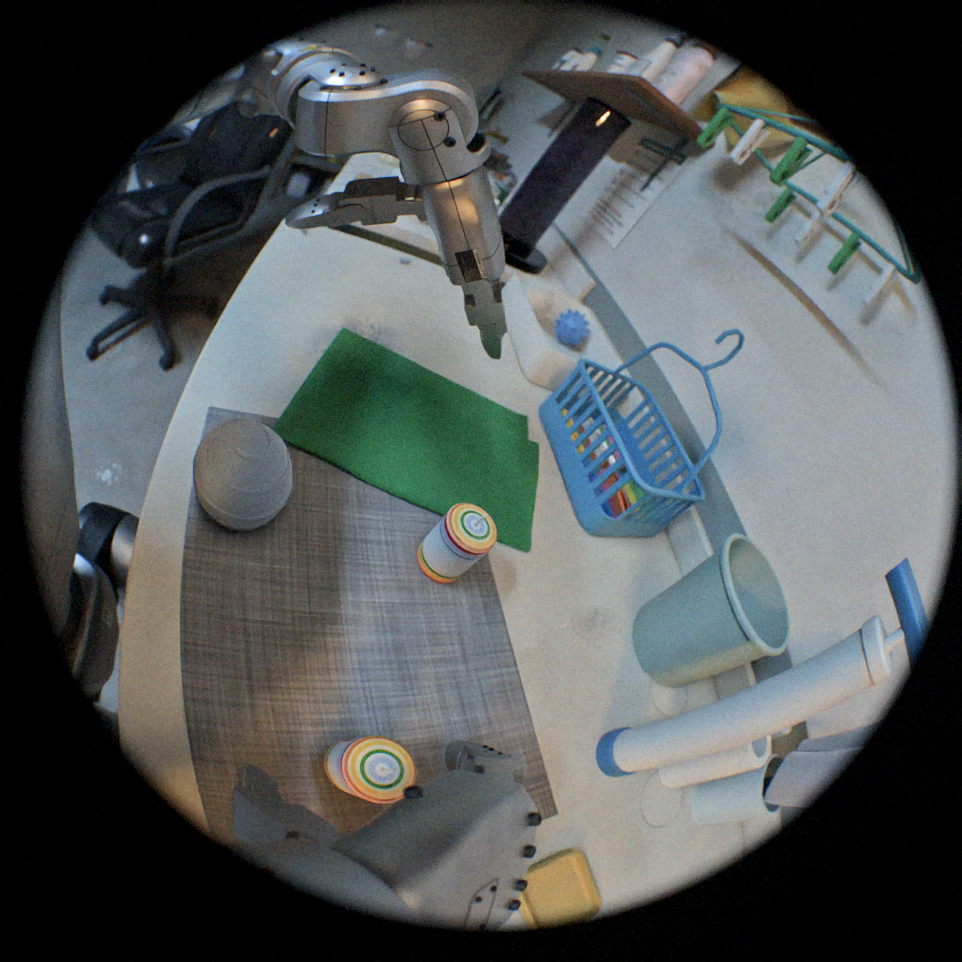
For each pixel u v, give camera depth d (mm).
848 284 349
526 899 169
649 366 656
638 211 719
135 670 159
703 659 323
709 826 269
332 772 175
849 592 312
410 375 458
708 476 524
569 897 178
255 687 203
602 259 809
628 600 427
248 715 189
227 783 150
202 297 1330
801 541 385
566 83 788
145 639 176
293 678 221
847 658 153
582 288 815
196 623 205
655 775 296
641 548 494
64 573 148
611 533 464
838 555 337
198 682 182
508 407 524
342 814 175
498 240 246
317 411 358
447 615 311
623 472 567
